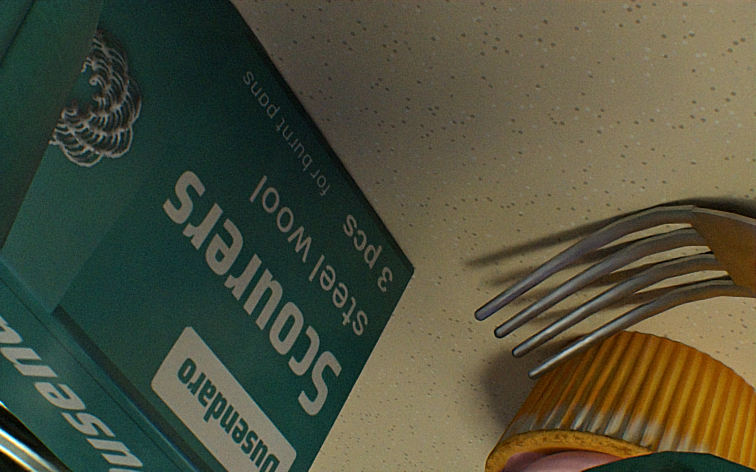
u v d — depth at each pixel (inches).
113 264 8.99
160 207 9.32
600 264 10.19
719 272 9.95
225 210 9.82
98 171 8.91
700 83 8.60
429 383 13.15
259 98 10.18
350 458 15.27
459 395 13.07
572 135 9.53
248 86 10.09
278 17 9.95
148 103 9.28
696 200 9.47
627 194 9.75
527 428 10.77
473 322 11.97
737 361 10.69
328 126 10.71
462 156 10.26
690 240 9.68
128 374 9.04
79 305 8.74
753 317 10.18
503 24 8.99
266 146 10.21
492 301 10.38
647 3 8.29
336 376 10.78
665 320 10.70
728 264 9.62
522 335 11.78
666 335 10.85
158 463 9.69
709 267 9.82
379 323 11.24
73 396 9.43
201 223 9.63
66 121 8.72
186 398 9.47
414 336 12.60
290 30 10.01
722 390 10.64
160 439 9.31
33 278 8.45
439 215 10.97
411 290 12.01
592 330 11.26
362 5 9.45
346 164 10.99
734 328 10.38
